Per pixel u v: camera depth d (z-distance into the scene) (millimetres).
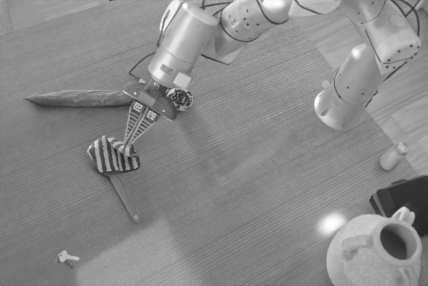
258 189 1554
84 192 1454
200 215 1482
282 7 1166
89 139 1536
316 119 1716
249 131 1648
